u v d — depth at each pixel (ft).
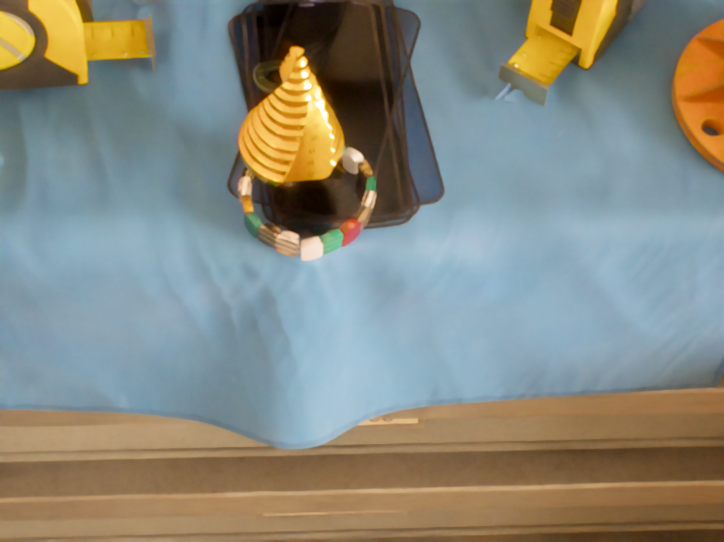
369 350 3.539
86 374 3.577
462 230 3.378
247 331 3.448
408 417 3.831
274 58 3.533
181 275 3.345
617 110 3.538
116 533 4.284
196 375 3.562
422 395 3.675
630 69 3.593
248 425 3.581
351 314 3.446
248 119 3.286
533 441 4.123
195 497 4.016
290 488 4.037
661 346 3.665
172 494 4.011
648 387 3.770
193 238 3.330
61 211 3.328
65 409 3.652
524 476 4.091
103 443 3.995
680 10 3.682
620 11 3.547
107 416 3.757
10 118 3.430
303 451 4.075
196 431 3.984
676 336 3.644
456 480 4.075
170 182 3.378
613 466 4.120
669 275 3.486
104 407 3.644
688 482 4.112
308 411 3.537
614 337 3.622
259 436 3.583
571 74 3.577
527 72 3.529
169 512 4.054
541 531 4.406
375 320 3.485
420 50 3.583
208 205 3.357
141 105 3.467
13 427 3.927
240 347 3.480
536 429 4.065
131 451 4.043
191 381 3.575
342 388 3.557
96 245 3.323
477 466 4.097
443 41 3.598
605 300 3.523
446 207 3.391
